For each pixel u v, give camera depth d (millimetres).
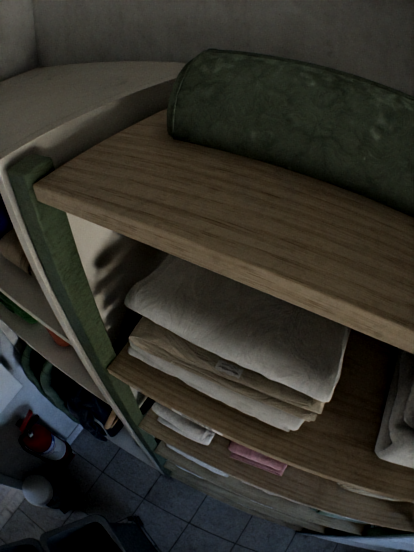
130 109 371
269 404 355
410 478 328
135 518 1298
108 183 234
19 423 1222
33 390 1275
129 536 924
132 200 217
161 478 1587
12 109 367
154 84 391
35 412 1327
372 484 335
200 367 382
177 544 1291
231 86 241
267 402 357
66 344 775
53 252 297
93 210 217
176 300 383
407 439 306
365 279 168
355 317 159
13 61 641
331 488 590
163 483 1565
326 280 168
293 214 209
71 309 367
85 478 1546
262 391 352
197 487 1451
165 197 220
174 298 386
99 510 1410
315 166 236
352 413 421
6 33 563
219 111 251
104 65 560
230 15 444
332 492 582
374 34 347
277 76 228
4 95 464
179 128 279
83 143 328
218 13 450
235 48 492
